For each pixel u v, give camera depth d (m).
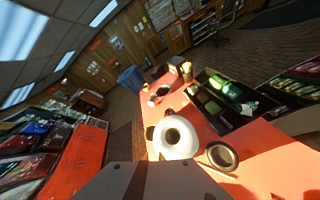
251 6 1.825
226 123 0.281
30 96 2.147
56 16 0.997
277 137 0.203
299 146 0.177
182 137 0.168
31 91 1.990
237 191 0.189
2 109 1.696
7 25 0.772
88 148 1.451
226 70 1.335
